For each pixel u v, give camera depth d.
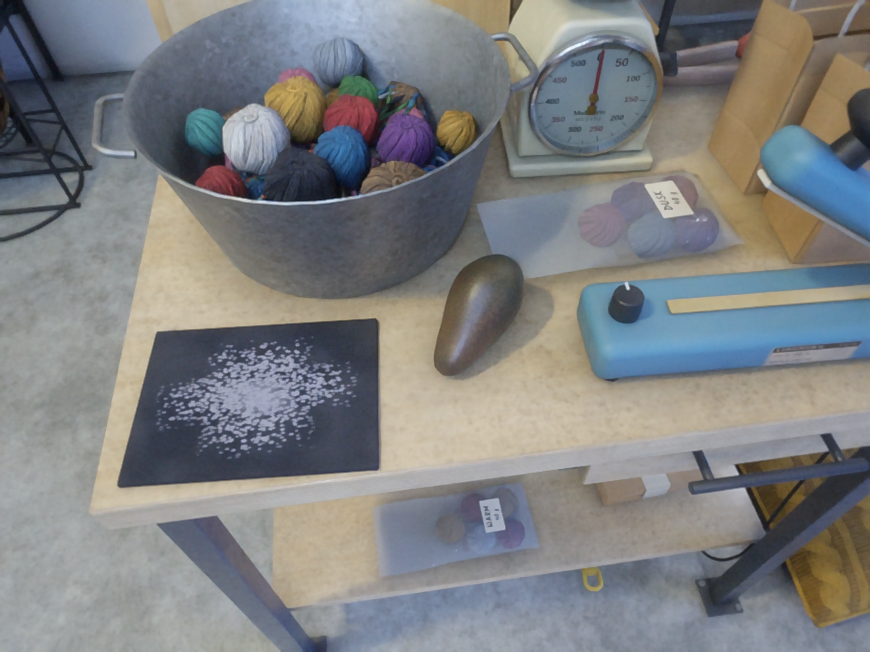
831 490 0.776
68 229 1.747
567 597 1.143
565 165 0.697
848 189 0.412
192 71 0.633
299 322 0.586
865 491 0.745
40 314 1.562
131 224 1.756
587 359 0.557
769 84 0.635
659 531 0.993
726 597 1.085
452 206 0.559
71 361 1.474
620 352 0.506
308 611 1.134
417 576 0.956
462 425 0.518
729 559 1.118
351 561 0.970
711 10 2.362
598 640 1.099
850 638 1.096
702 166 0.716
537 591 1.150
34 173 1.883
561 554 0.973
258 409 0.524
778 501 1.147
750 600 1.136
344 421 0.516
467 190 0.568
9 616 1.135
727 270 0.619
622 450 0.519
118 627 1.121
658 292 0.538
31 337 1.519
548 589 1.151
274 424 0.515
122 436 0.516
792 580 1.156
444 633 1.109
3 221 1.770
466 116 0.611
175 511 0.494
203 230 0.663
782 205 0.641
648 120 0.659
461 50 0.640
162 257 0.640
